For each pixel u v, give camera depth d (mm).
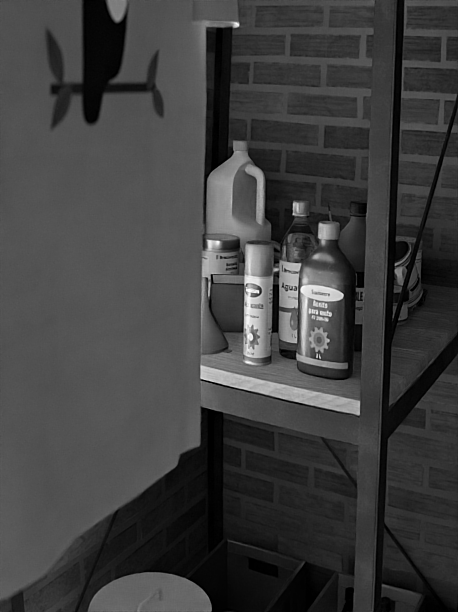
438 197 2158
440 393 2162
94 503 645
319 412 1235
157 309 747
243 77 2368
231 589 2283
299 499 2328
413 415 2194
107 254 657
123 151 671
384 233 1186
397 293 1691
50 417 584
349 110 2248
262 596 2248
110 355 664
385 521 2229
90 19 622
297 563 2206
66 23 594
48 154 578
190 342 848
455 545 2153
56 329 595
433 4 2155
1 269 523
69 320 616
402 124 2193
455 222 2143
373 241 1193
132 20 674
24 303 550
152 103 719
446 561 2165
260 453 2377
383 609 1963
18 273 543
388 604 1965
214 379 1310
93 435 644
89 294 638
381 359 1192
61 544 595
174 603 1665
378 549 1212
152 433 737
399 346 1532
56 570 1693
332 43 2262
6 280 529
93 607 1593
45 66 569
